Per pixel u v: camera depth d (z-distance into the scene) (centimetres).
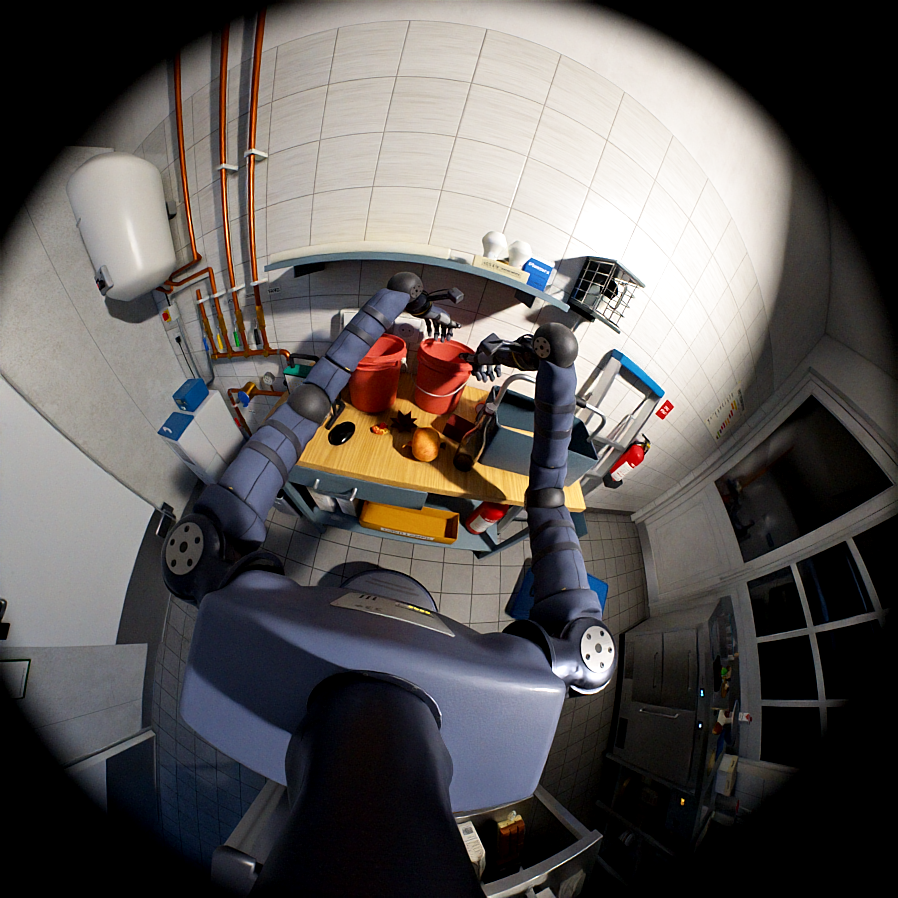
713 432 60.3
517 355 29.9
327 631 8.9
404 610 19.9
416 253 30.9
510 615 109.1
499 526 139.2
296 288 48.4
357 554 118.3
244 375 78.2
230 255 25.6
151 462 51.3
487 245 30.0
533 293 34.7
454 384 58.4
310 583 99.8
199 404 70.2
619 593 120.4
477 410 71.1
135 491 37.3
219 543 12.6
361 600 19.8
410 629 13.5
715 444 66.8
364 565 115.3
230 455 104.4
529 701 6.6
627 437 78.6
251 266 32.3
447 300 55.5
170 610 41.4
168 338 43.5
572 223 24.4
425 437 50.8
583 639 12.9
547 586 23.1
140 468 41.9
